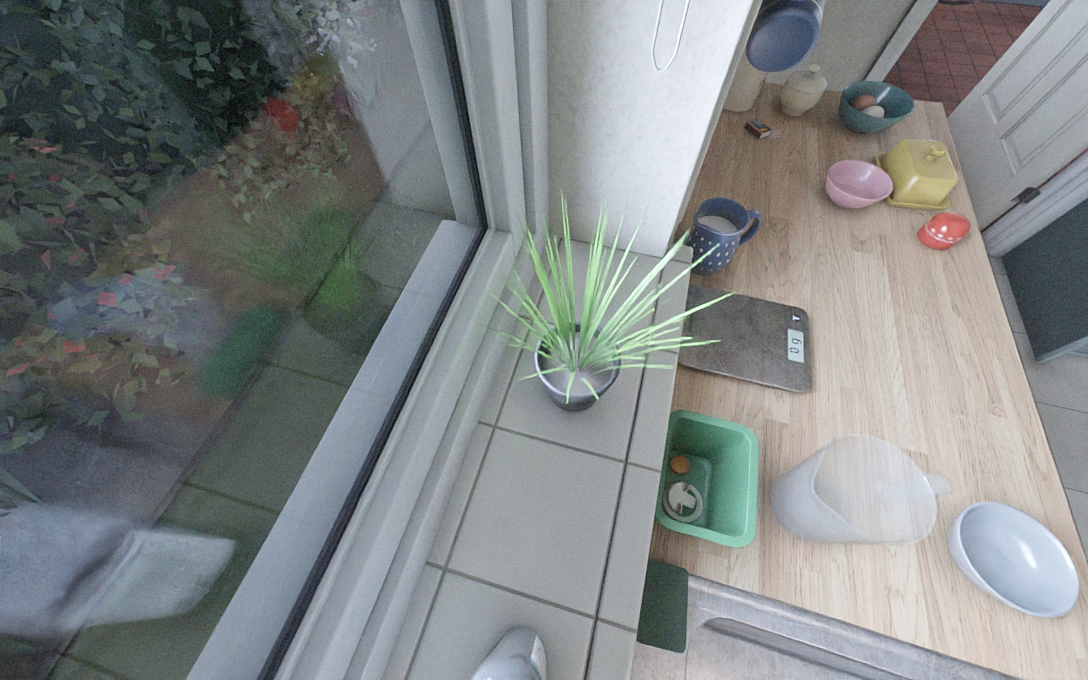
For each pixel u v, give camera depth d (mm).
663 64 384
